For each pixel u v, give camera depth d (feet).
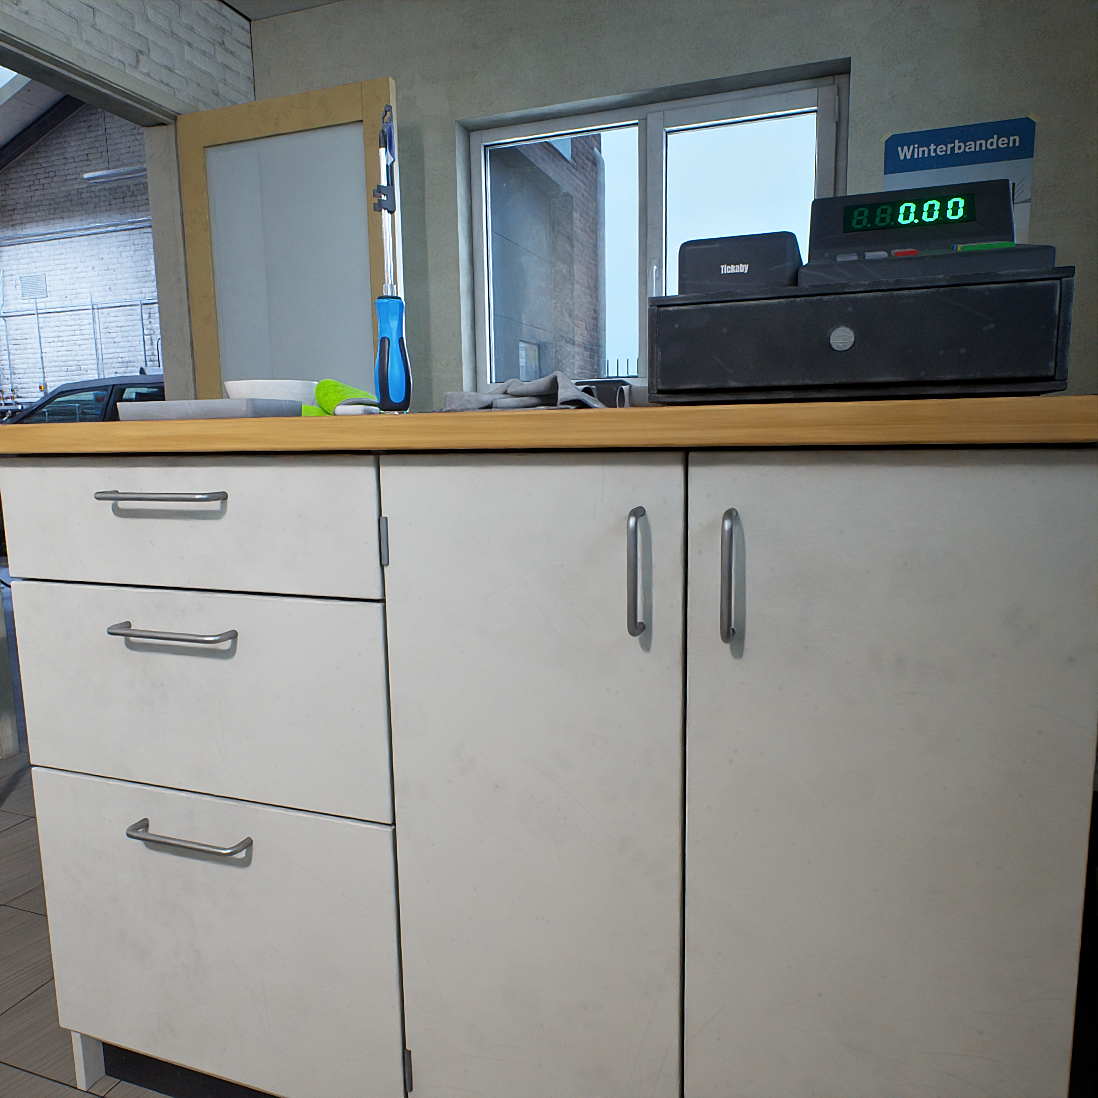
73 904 3.609
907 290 2.249
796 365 2.369
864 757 2.363
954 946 2.350
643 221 9.864
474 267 10.678
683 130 9.609
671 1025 2.693
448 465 2.688
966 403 2.062
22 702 9.605
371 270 9.099
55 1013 4.380
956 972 2.358
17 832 6.416
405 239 10.513
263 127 9.315
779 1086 2.593
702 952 2.619
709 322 2.436
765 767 2.466
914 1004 2.412
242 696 3.119
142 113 9.629
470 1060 2.990
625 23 9.231
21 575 3.436
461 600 2.741
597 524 2.541
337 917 3.110
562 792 2.711
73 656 3.397
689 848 2.585
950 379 2.243
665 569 2.487
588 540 2.559
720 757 2.510
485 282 10.676
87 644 3.361
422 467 2.722
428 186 10.306
